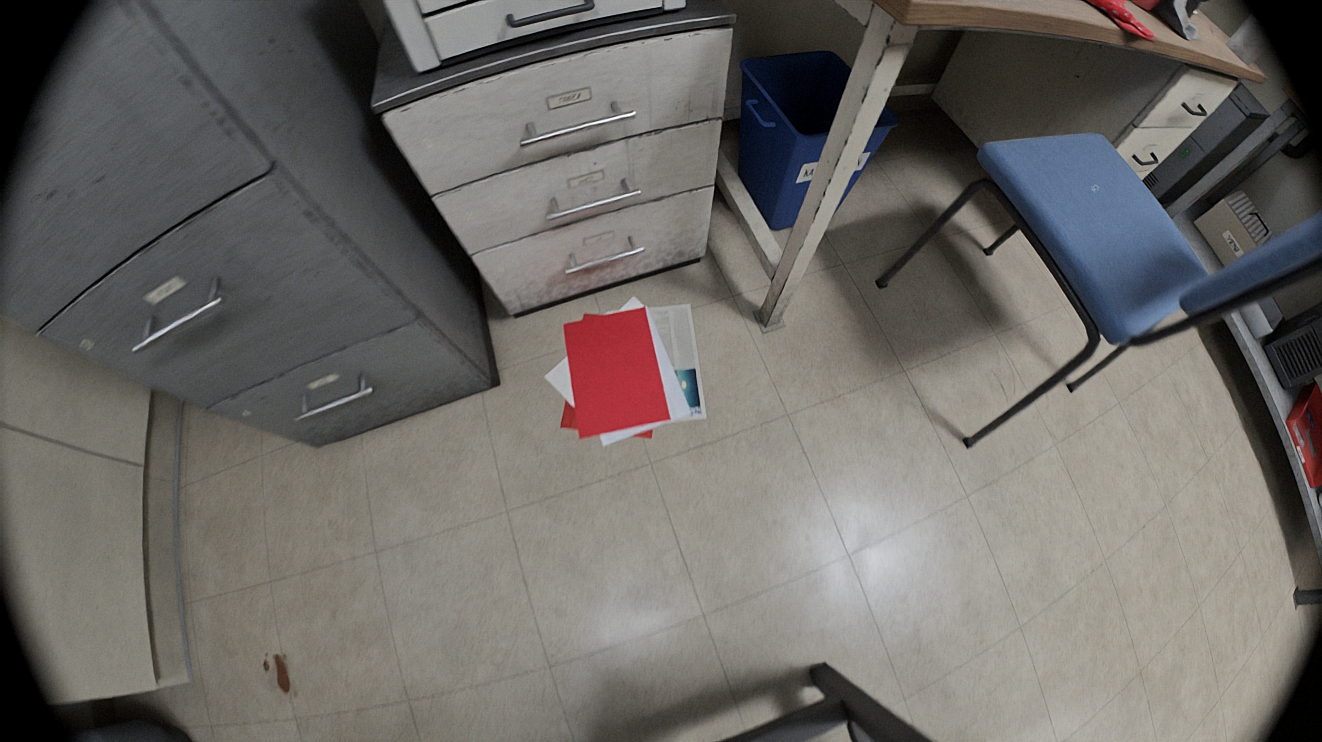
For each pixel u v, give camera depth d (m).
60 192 0.193
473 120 0.511
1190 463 0.863
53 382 0.516
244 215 0.336
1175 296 0.507
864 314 1.026
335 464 0.901
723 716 0.727
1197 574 0.752
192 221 0.307
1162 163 1.038
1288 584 0.688
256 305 0.442
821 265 1.077
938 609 0.784
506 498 0.878
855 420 0.931
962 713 0.704
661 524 0.859
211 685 0.696
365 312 0.544
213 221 0.321
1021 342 0.999
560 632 0.785
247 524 0.844
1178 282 0.518
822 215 0.648
